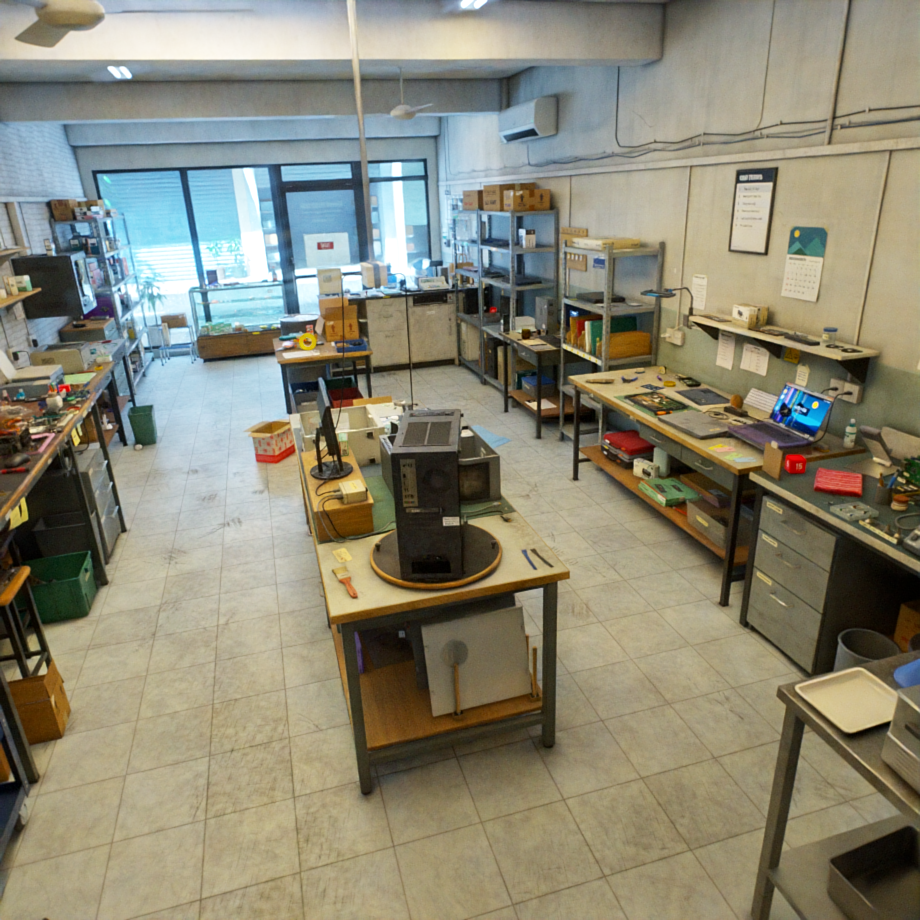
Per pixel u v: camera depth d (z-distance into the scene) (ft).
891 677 5.511
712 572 12.118
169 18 11.780
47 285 18.982
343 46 12.622
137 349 27.463
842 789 7.735
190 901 6.841
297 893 6.869
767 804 7.594
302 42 12.427
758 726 8.677
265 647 10.668
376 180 30.787
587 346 16.571
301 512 15.190
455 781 8.083
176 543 14.070
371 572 7.663
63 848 7.474
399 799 7.879
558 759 8.324
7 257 17.382
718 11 12.464
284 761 8.489
